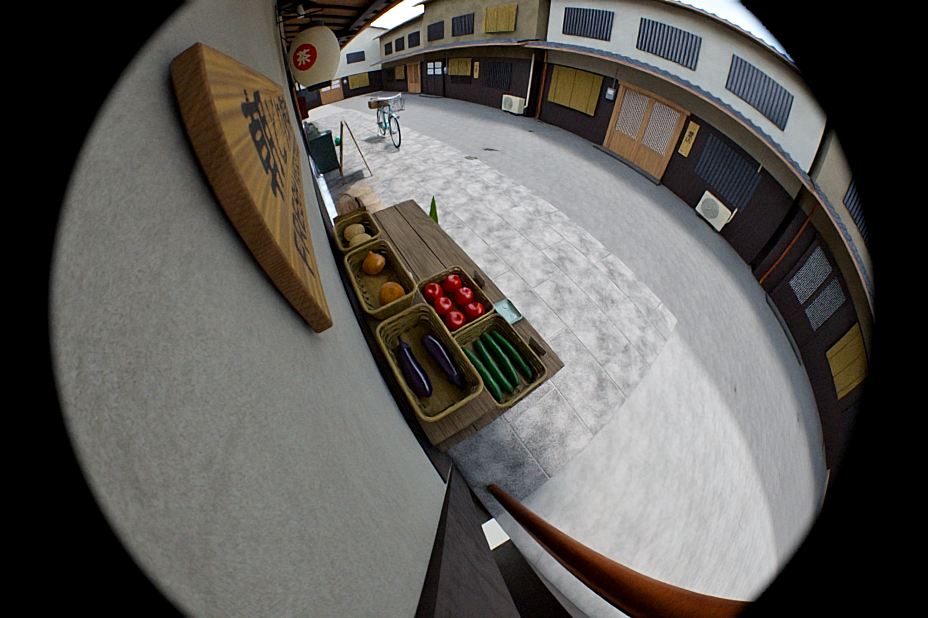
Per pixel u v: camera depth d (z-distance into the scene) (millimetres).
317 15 894
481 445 1225
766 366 1330
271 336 92
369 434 169
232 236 78
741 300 1977
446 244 1070
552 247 2160
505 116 5774
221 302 58
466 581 86
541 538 325
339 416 131
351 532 57
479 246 2120
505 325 789
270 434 56
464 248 2099
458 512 258
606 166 3845
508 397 694
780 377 1176
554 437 1241
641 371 1460
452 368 495
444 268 986
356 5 878
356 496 83
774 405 995
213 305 52
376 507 92
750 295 2070
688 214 3223
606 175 3514
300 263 137
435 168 3086
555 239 2233
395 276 677
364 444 143
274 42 266
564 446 1206
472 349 783
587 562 175
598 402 1352
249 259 93
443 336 537
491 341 775
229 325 59
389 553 65
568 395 1388
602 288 1898
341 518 60
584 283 1920
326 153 2952
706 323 1726
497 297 909
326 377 147
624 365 1494
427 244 1068
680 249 2423
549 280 1921
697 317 1768
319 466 73
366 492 95
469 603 61
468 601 63
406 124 4900
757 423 974
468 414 476
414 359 506
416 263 999
